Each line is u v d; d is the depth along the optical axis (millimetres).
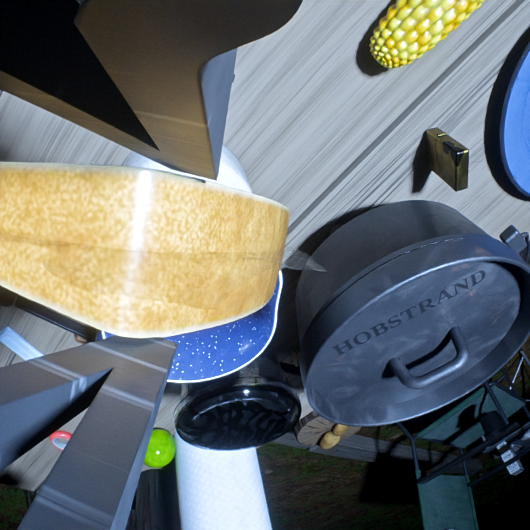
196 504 501
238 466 543
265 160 348
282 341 511
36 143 294
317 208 391
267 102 315
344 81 314
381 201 400
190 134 53
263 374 303
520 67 304
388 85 322
